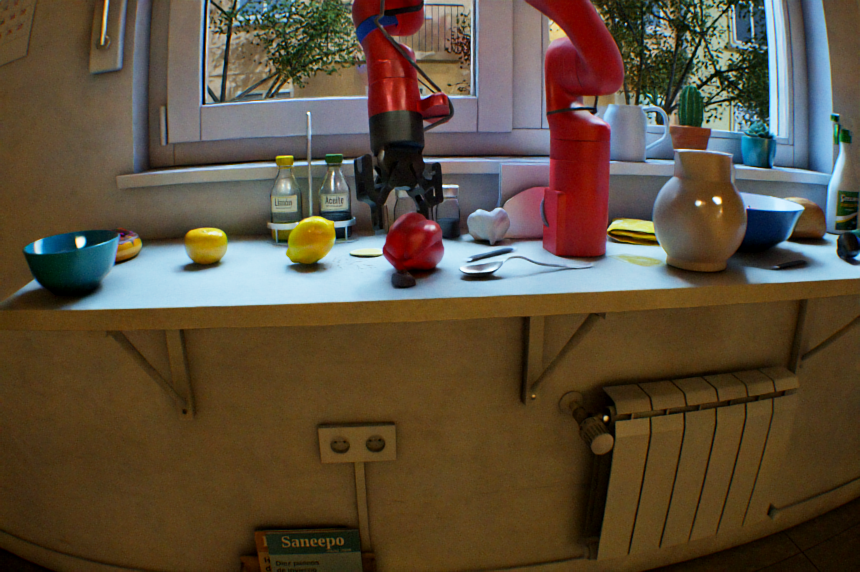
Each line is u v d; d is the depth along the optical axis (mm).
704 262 842
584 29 807
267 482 1254
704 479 1269
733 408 1240
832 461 1507
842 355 1404
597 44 828
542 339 1222
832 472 1521
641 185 1204
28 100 978
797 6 1249
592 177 905
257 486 1254
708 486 1275
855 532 1389
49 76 976
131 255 923
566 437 1324
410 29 871
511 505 1351
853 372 1430
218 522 1265
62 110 1001
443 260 912
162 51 1099
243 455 1231
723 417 1234
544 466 1335
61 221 1056
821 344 1253
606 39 841
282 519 1282
